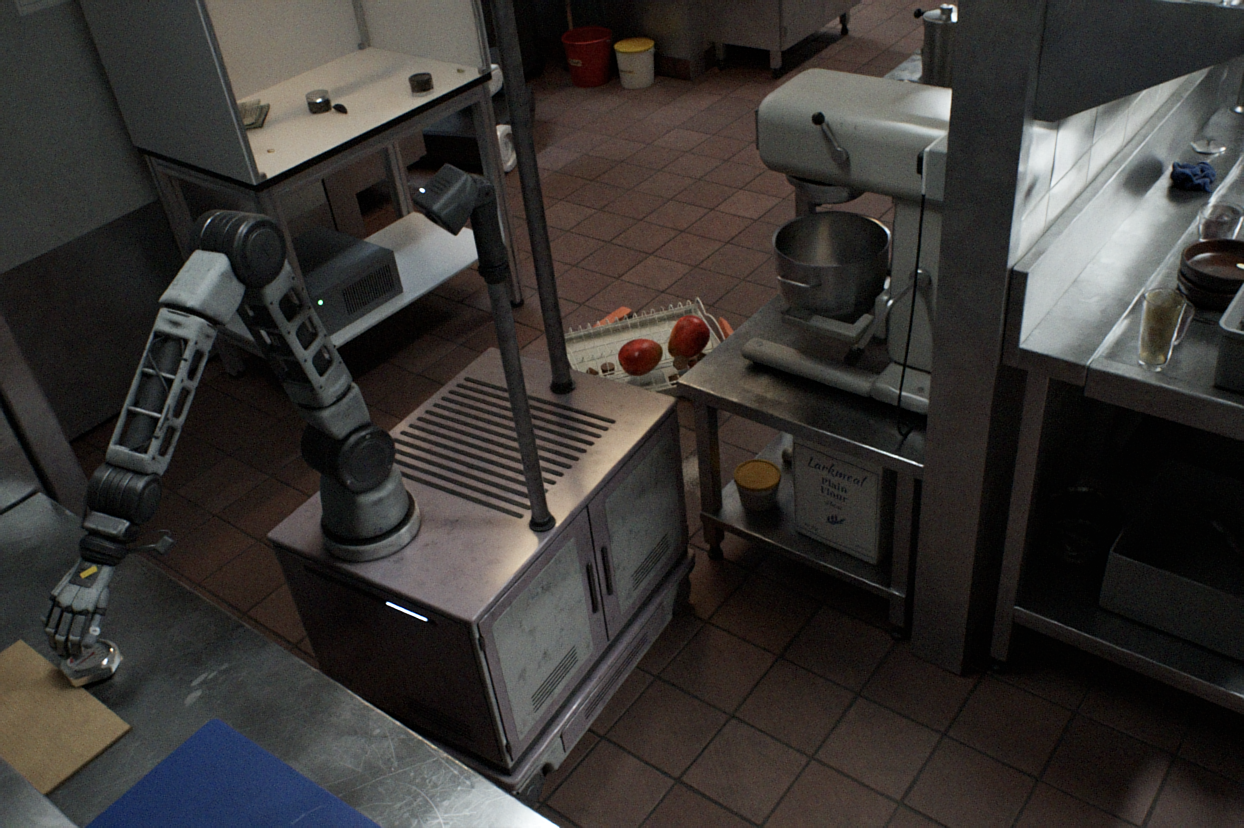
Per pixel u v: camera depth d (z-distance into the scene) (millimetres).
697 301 4010
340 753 1499
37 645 1719
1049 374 2041
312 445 2084
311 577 2257
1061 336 2060
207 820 1415
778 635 2736
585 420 2458
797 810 2352
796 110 2286
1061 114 1798
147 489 1661
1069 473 2841
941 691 2556
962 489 2282
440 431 2480
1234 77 2800
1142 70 1688
